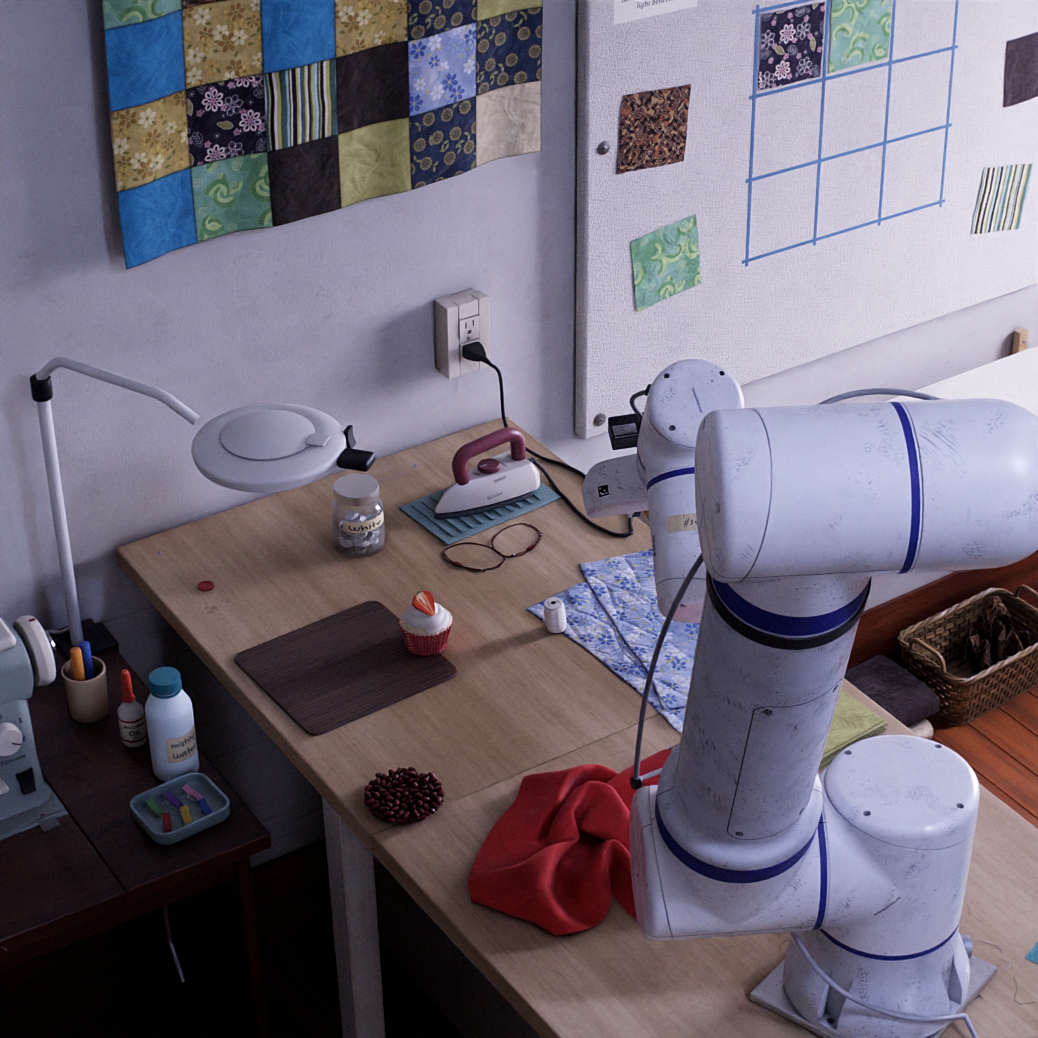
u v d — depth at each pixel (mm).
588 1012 2263
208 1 2685
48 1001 3324
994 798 2548
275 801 3430
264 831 2661
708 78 3205
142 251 2789
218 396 3014
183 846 2636
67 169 2718
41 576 2982
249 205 2858
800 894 2094
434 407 3244
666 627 1952
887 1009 2177
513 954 2338
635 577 2944
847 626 1734
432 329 3174
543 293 3261
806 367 3661
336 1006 3435
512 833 2505
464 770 2606
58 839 2644
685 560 2189
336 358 3100
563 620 2830
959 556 1644
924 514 1617
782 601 1683
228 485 2595
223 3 2697
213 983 2957
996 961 2314
